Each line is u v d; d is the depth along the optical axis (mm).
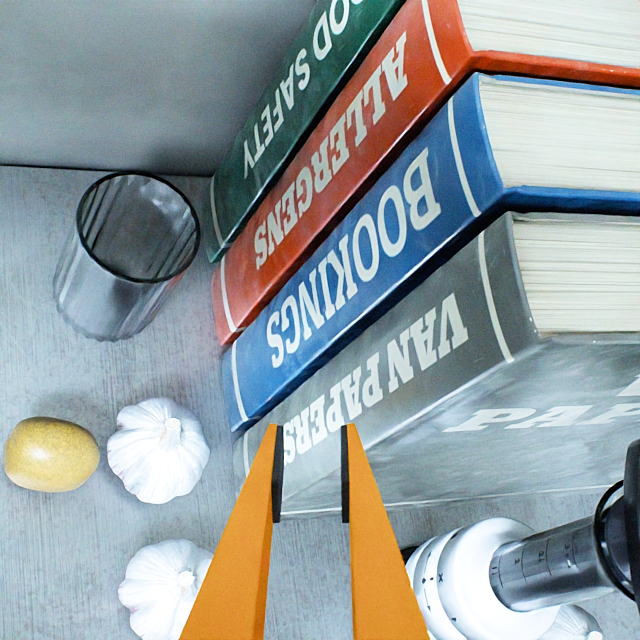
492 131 365
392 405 423
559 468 578
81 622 546
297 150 533
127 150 642
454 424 429
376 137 435
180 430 549
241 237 594
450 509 655
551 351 345
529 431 466
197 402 617
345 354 466
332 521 622
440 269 390
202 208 660
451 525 651
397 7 430
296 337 516
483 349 361
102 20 518
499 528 546
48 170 635
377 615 207
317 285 491
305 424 505
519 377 371
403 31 412
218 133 639
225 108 613
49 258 614
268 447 279
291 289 523
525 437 478
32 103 578
